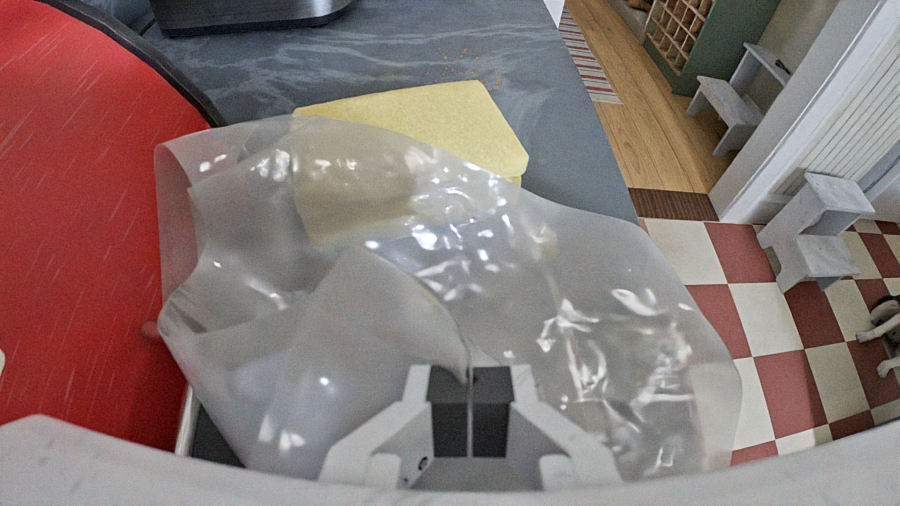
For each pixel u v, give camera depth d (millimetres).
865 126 1018
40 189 102
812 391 1084
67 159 113
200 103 181
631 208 261
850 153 1139
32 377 86
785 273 1298
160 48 367
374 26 388
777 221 1346
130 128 142
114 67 137
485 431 84
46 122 107
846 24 774
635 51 2325
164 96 162
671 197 1551
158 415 137
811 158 1182
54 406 91
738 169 1371
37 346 91
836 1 1146
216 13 349
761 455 966
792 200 1259
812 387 1093
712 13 1600
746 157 1318
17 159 95
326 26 387
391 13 410
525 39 390
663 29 2081
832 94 915
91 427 102
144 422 127
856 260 1461
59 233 106
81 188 117
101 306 118
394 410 78
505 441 84
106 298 121
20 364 84
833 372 1126
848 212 1194
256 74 328
